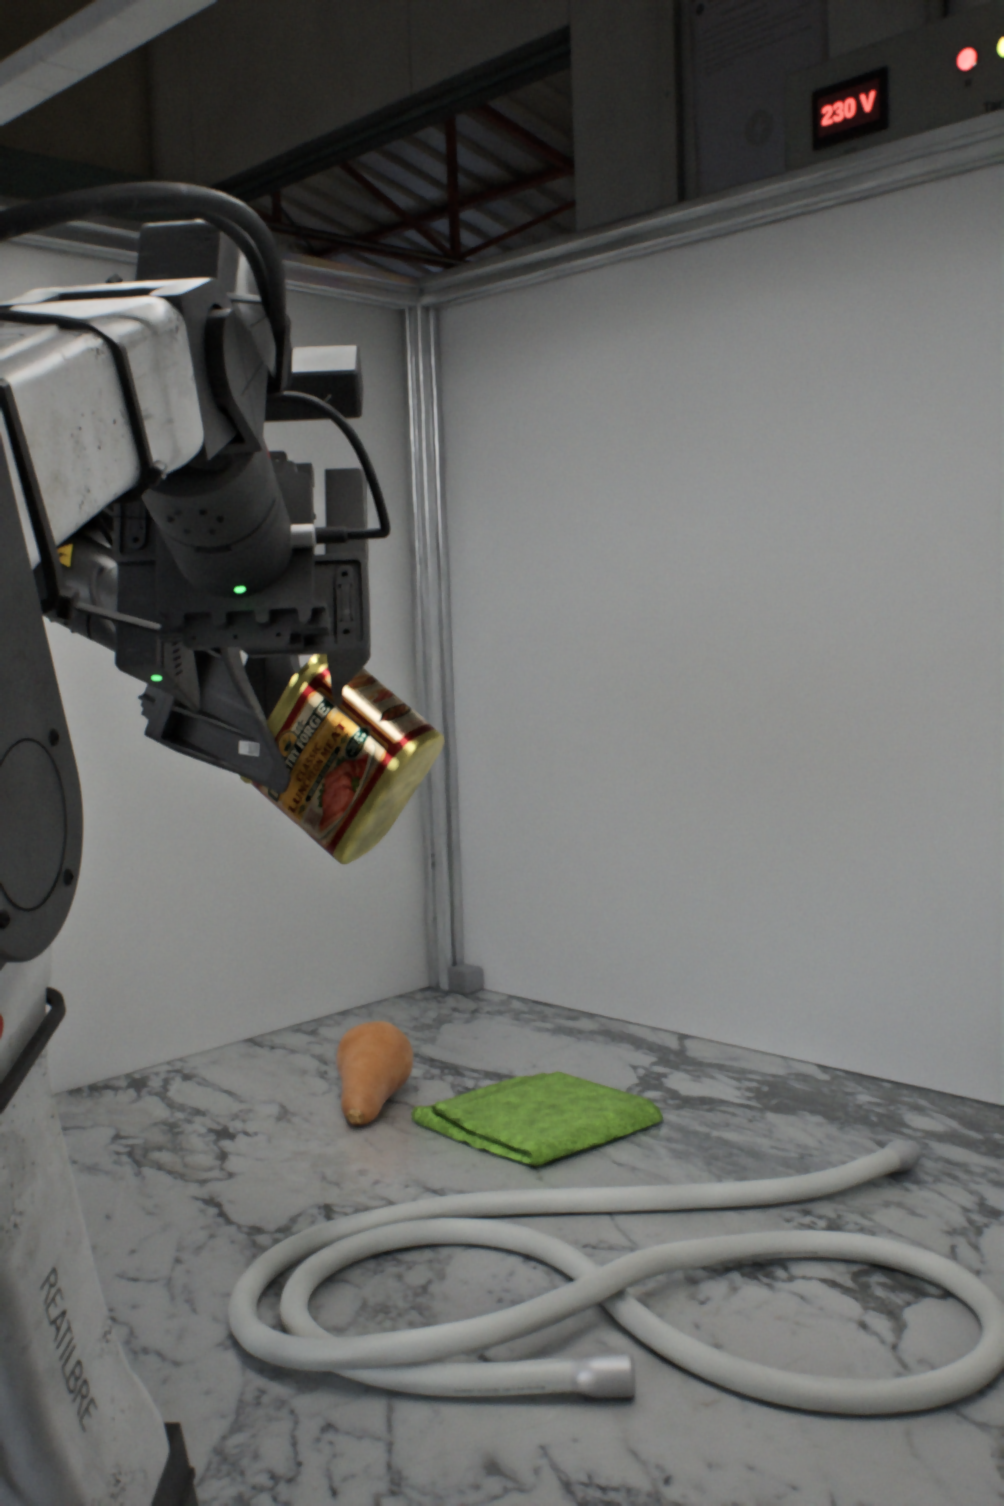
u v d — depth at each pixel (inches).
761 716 51.18
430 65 87.33
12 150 94.79
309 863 58.47
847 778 48.94
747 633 51.26
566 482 56.62
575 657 57.18
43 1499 14.98
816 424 48.46
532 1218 38.79
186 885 54.22
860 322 46.94
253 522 23.77
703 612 52.53
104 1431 15.86
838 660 48.74
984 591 44.83
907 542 46.52
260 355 23.27
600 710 56.52
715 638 52.27
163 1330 33.32
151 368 18.03
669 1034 55.22
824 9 67.44
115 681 51.66
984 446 44.37
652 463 53.52
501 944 61.80
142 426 17.65
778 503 49.82
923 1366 30.56
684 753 53.78
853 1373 30.38
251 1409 29.82
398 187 325.29
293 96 97.42
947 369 44.98
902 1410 28.61
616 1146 43.81
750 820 51.95
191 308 19.08
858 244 46.72
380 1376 30.18
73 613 13.61
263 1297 34.78
